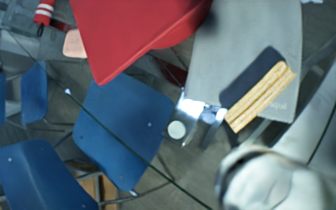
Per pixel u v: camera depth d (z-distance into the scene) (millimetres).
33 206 412
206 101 215
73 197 490
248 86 185
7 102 1797
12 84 1385
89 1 223
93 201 494
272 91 148
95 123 730
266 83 154
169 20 147
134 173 573
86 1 227
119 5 187
